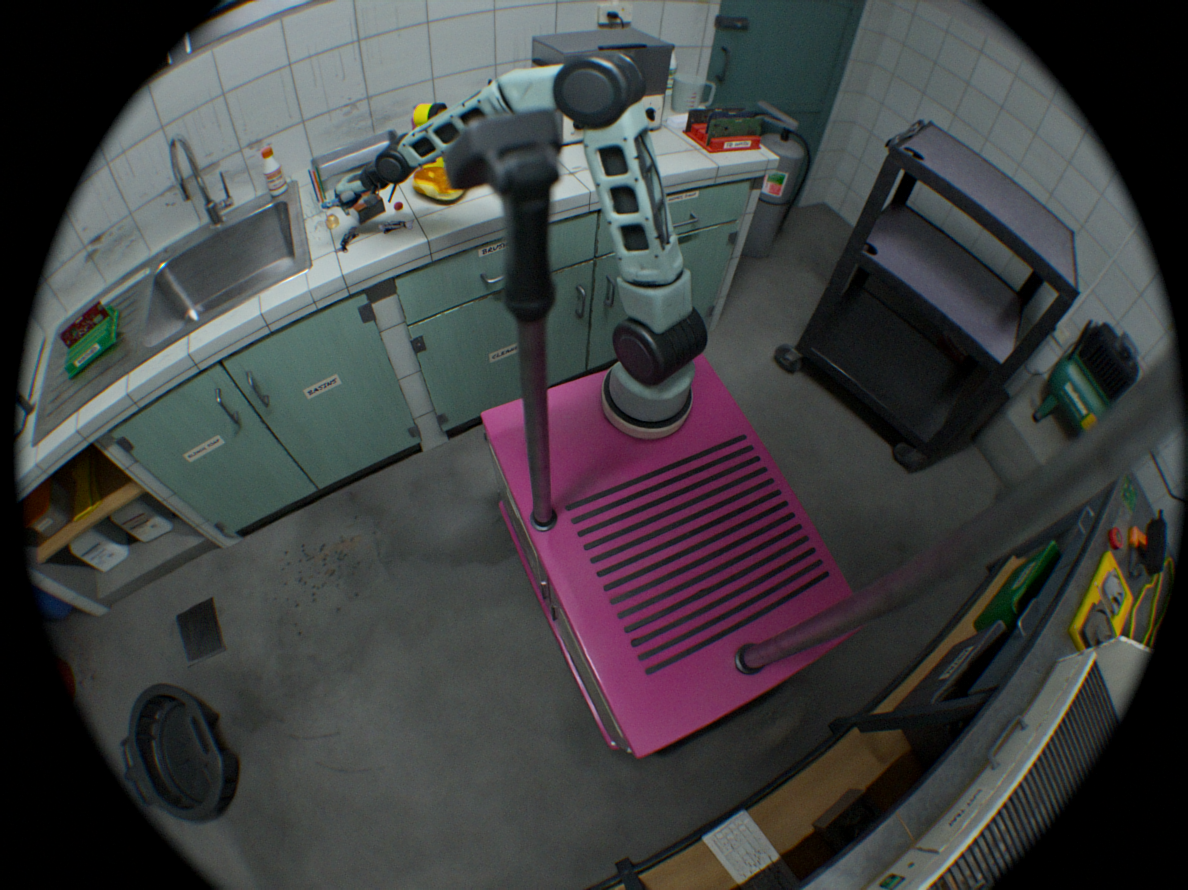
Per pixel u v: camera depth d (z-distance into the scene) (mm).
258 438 1192
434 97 1256
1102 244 1262
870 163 2269
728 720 1360
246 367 1002
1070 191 1298
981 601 1390
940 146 1186
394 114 1234
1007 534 292
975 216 1028
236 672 1276
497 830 1156
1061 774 469
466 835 1138
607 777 1263
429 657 1396
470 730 1302
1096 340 1276
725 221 1501
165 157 865
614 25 1294
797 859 1003
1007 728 588
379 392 1343
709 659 865
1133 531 815
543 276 450
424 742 1268
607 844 1157
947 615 1533
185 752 1088
